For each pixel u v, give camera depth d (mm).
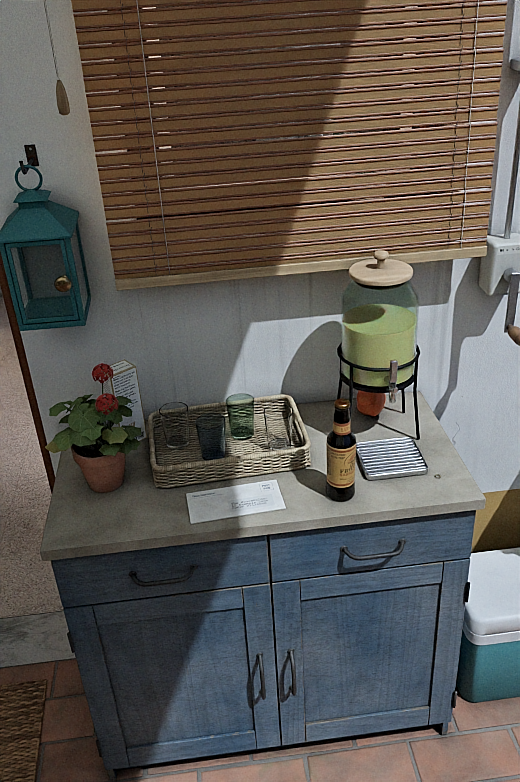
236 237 1591
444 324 1832
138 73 1427
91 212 1596
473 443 2026
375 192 1584
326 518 1501
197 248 1594
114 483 1604
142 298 1707
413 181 1582
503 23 1458
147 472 1668
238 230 1585
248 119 1486
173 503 1565
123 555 1507
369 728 1882
